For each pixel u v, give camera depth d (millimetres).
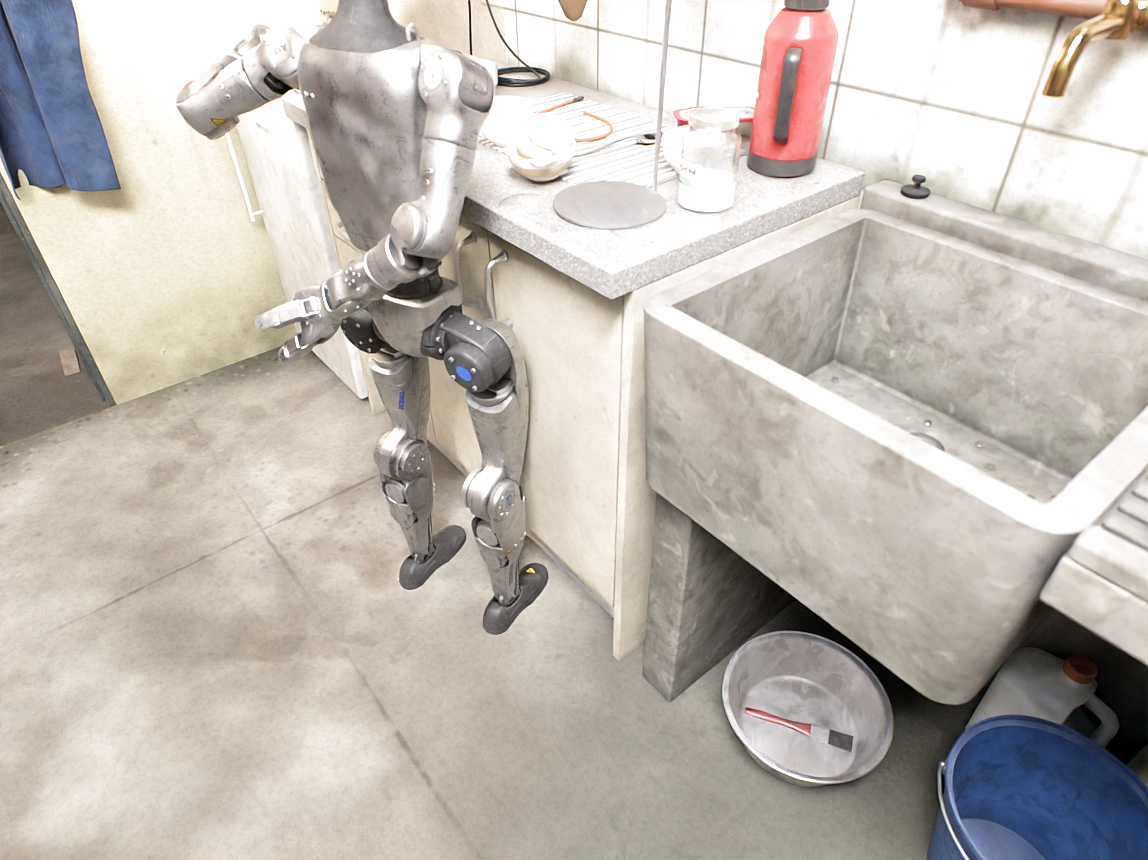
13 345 2510
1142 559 586
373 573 1707
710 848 1234
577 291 1093
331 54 939
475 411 1278
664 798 1299
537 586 1645
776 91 1126
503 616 1557
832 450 777
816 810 1280
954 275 1075
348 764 1354
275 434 2114
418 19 2092
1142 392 942
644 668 1463
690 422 953
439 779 1330
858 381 1251
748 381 833
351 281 1037
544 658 1524
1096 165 965
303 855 1233
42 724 1423
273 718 1427
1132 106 911
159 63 1893
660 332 920
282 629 1589
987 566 686
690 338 880
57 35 1662
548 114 1178
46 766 1358
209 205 2131
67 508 1887
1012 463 1084
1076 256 973
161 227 2079
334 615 1616
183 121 1989
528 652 1536
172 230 2100
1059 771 1149
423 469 1506
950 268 1076
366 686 1479
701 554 1205
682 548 1175
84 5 1745
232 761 1361
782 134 1130
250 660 1529
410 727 1409
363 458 2027
